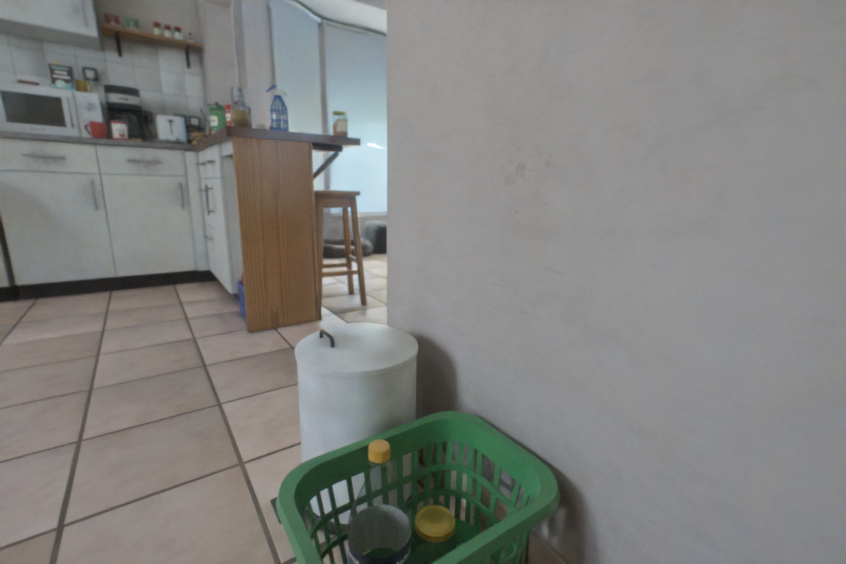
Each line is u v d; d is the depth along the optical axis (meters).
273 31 3.425
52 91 2.375
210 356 1.654
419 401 1.019
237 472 0.996
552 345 0.657
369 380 0.751
